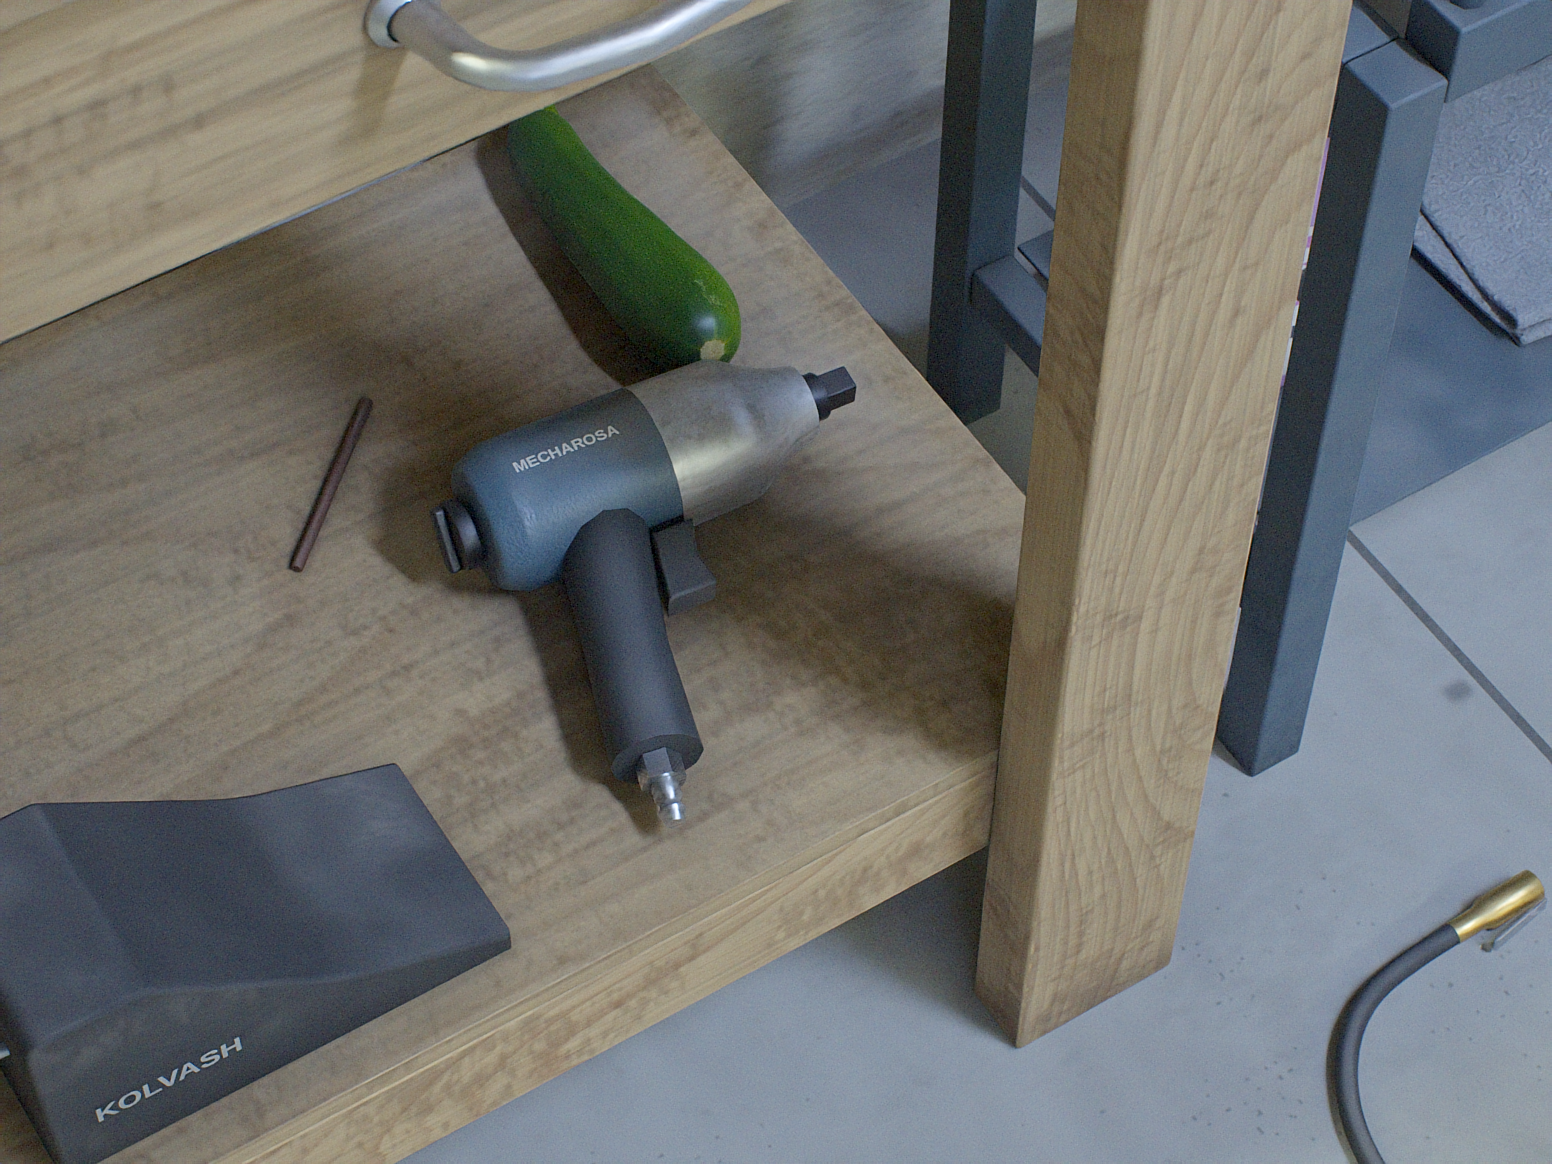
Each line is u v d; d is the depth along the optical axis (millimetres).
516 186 1661
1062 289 1222
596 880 1423
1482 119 1779
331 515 1538
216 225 888
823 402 1528
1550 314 1692
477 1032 1387
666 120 1688
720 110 1837
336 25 862
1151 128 1131
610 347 1599
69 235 861
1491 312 1702
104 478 1549
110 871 1317
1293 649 1621
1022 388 1849
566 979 1397
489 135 1681
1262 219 1209
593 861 1429
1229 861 1669
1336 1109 1587
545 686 1482
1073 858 1489
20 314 871
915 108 1931
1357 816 1685
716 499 1501
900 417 1575
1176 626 1390
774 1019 1614
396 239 1639
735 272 1628
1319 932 1645
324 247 1636
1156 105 1123
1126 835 1503
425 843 1414
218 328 1604
